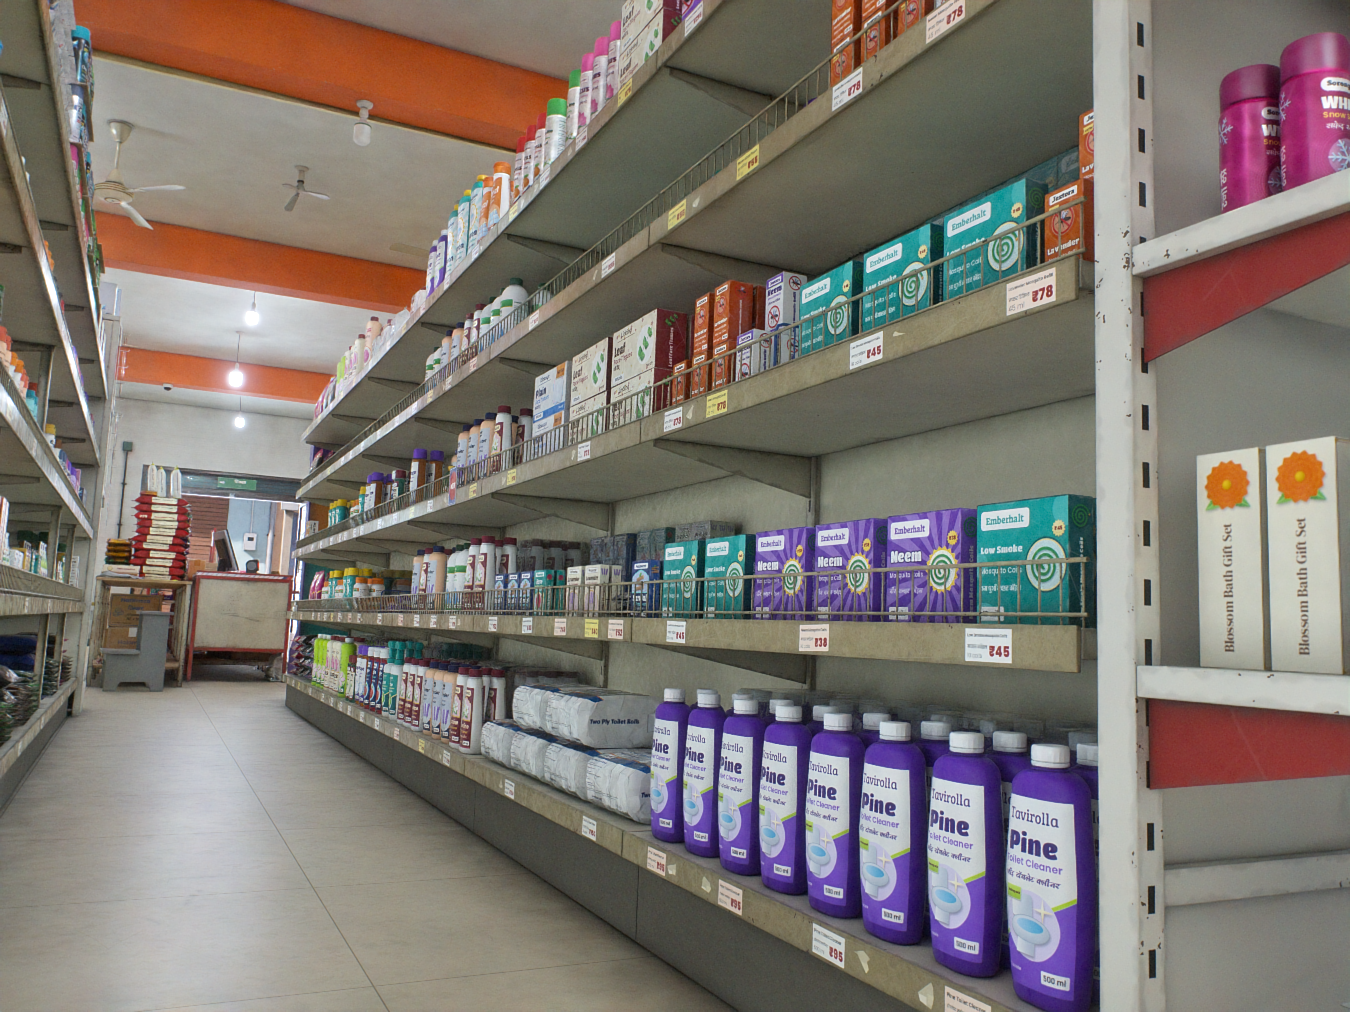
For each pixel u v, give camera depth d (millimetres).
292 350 11521
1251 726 810
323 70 5026
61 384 3327
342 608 4577
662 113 2119
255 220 7750
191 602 8591
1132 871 877
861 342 1284
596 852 1942
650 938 1718
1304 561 829
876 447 1845
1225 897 933
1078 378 1331
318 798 3050
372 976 1555
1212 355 1017
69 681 4788
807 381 1385
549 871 2144
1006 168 1550
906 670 1721
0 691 2773
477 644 3658
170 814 2724
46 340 2780
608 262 2059
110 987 1467
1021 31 1201
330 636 4968
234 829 2568
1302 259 807
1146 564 909
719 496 2341
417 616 3221
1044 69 1279
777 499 2122
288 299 9661
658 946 1691
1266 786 996
